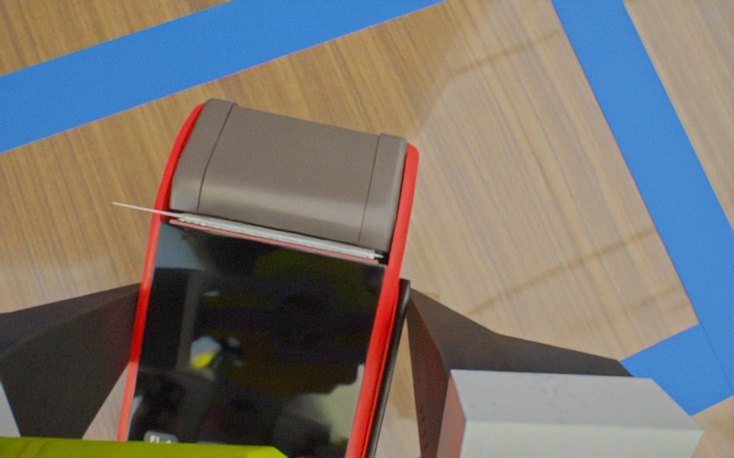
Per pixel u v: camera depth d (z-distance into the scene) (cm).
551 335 14.6
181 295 10.3
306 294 10.3
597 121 15.7
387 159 11.0
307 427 10.6
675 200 15.4
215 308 10.3
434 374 7.7
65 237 14.2
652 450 5.7
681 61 16.1
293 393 10.6
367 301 10.4
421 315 9.7
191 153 10.4
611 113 15.7
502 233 15.0
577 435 5.6
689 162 15.6
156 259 10.2
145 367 10.5
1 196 14.2
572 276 14.9
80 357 8.6
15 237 14.1
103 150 14.6
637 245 15.2
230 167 10.3
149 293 10.3
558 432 5.6
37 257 14.0
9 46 14.9
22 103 14.6
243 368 10.5
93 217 14.3
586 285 14.9
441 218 14.9
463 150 15.3
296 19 15.5
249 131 10.9
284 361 10.5
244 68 15.2
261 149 10.7
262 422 10.6
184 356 10.4
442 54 15.7
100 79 14.9
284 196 10.2
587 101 15.7
